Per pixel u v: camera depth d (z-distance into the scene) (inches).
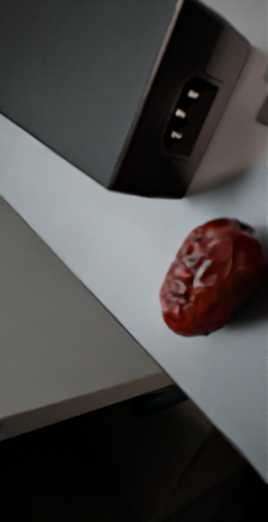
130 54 5.16
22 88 6.76
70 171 8.54
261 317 5.80
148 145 5.44
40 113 6.44
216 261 5.08
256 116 5.80
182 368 6.72
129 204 7.45
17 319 9.33
